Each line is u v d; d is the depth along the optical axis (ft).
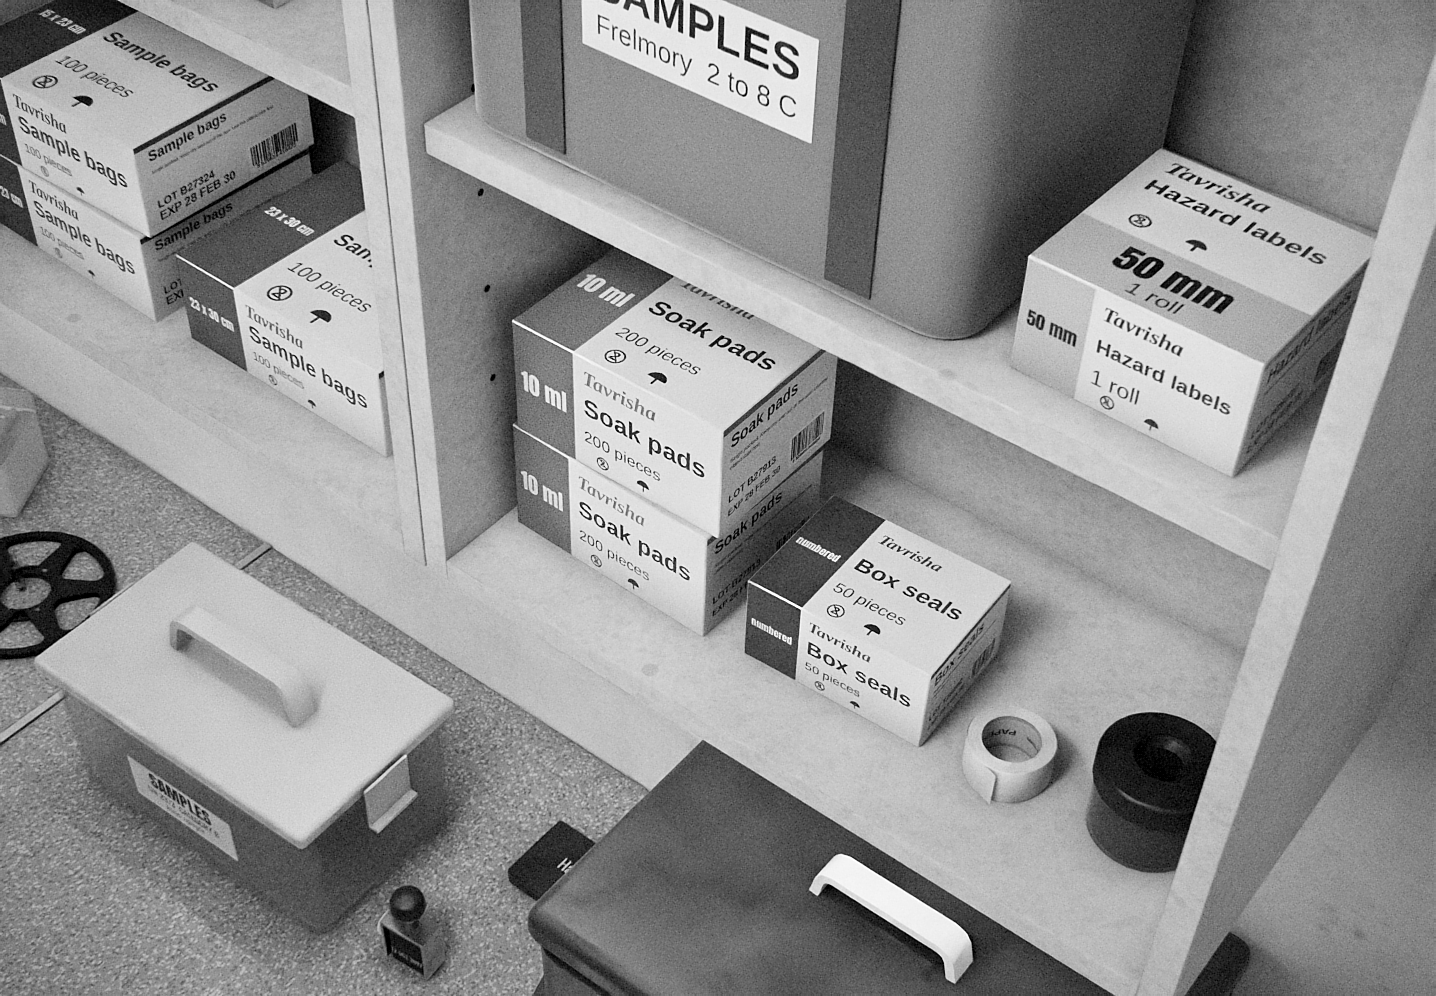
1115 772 3.277
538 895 5.317
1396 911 4.003
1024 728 3.504
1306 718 2.960
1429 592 3.510
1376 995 4.180
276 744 5.076
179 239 4.316
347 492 3.991
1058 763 3.526
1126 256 2.650
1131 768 3.281
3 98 4.290
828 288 2.883
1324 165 3.055
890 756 3.526
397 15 3.039
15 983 5.110
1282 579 2.518
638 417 3.496
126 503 6.452
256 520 6.315
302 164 4.515
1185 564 3.703
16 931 5.227
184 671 5.251
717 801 4.453
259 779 4.991
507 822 5.543
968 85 2.520
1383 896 4.003
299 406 4.184
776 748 3.531
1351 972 4.190
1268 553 2.561
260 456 4.109
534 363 3.604
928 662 3.430
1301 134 3.051
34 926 5.240
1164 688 3.667
